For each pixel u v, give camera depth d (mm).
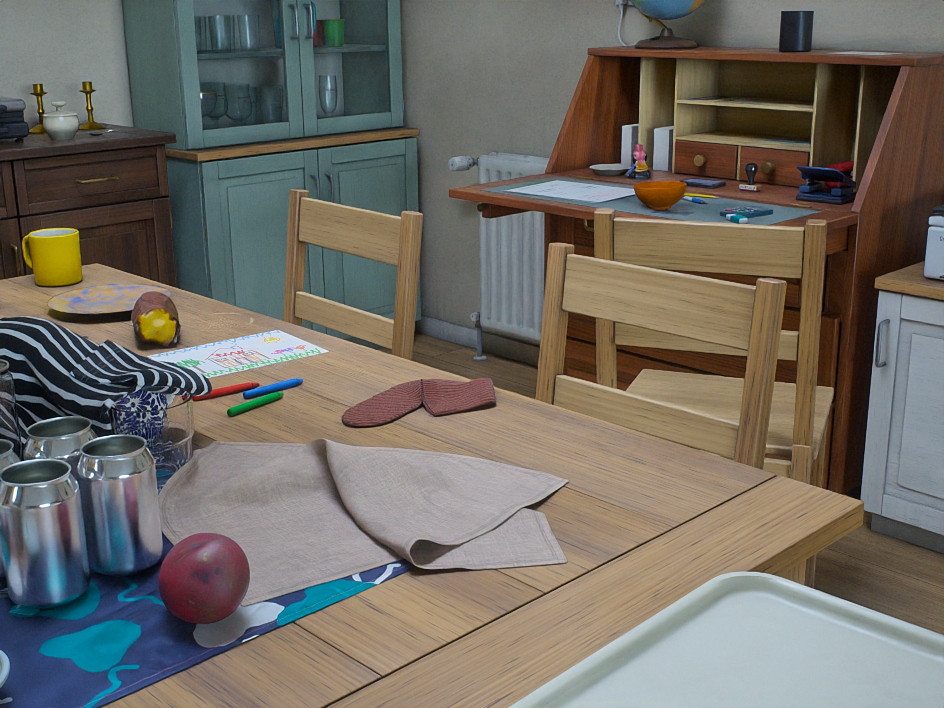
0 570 1017
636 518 1139
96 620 962
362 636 935
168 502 1172
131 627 950
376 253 2099
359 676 880
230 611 933
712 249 1975
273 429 1386
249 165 3720
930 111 2768
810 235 1902
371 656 907
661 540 1093
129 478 1002
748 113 3264
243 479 1163
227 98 4059
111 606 984
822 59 2810
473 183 4143
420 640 928
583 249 3207
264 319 1860
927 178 2826
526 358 4120
